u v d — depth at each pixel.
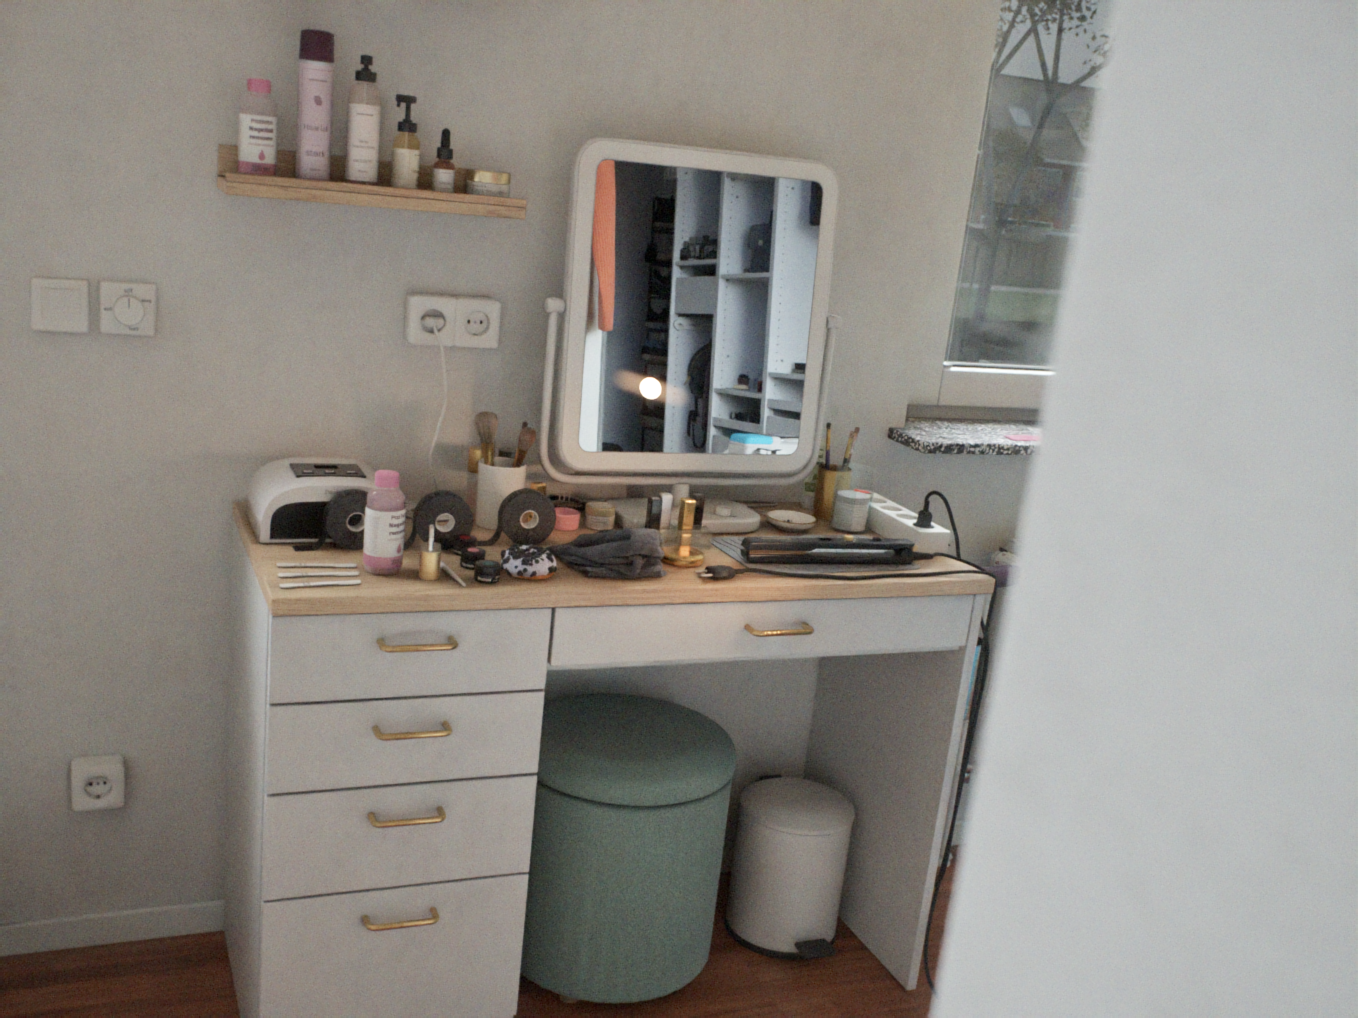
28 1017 2.112
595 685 2.538
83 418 2.069
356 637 1.847
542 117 2.200
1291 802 0.128
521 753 1.994
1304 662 0.126
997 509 2.774
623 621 1.995
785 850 2.432
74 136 1.956
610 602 1.965
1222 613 0.135
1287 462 0.128
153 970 2.257
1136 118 0.145
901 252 2.520
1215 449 0.136
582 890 2.187
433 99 2.128
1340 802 0.123
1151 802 0.145
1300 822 0.127
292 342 2.153
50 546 2.104
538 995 2.305
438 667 1.905
